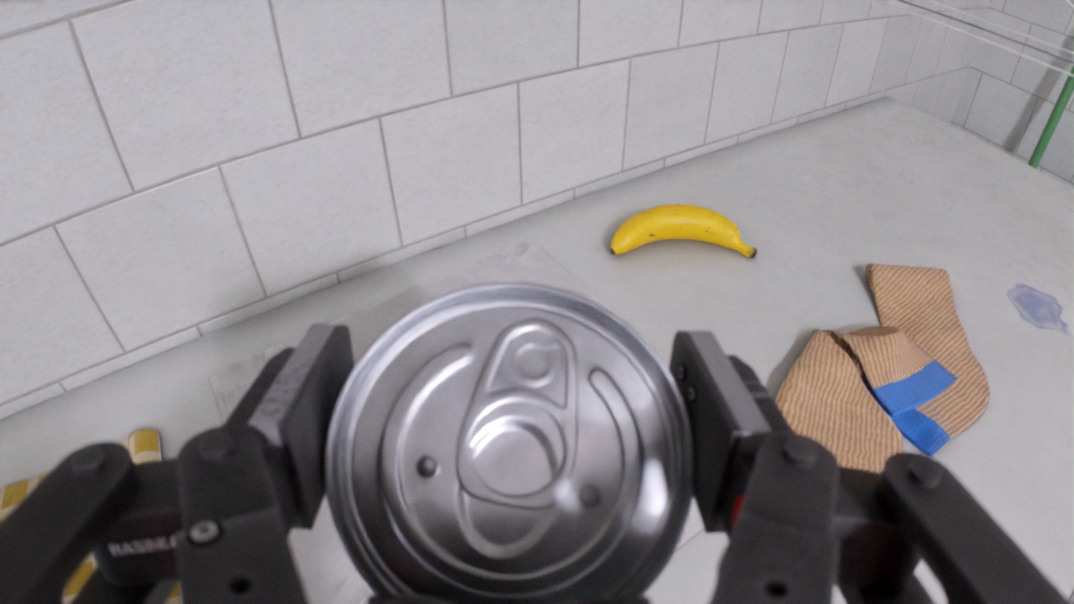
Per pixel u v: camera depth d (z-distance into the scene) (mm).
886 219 697
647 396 111
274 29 434
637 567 103
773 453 81
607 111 682
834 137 878
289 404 89
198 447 76
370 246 606
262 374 103
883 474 77
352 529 100
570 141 677
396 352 109
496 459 106
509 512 104
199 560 53
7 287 406
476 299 113
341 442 104
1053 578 335
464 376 109
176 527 72
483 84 573
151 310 501
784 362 514
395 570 99
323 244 573
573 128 669
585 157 705
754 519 63
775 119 878
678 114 752
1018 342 524
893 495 74
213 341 538
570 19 583
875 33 906
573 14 581
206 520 64
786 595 53
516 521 104
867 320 554
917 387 475
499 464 106
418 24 500
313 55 465
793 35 790
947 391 475
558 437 108
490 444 107
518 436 108
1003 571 58
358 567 95
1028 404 462
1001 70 1149
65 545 57
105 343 489
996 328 541
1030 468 409
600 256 636
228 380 498
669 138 768
